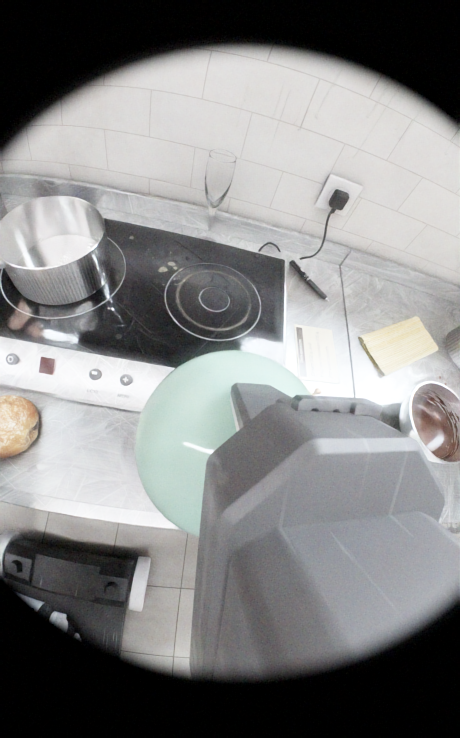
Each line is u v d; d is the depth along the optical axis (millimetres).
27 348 428
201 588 63
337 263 801
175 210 687
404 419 568
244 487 51
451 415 623
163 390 151
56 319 454
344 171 582
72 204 469
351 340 693
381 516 55
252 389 120
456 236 686
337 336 687
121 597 862
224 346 510
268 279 610
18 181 607
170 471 128
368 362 676
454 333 757
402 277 820
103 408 484
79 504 451
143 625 985
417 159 531
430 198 606
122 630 887
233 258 612
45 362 431
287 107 478
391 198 623
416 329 760
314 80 427
